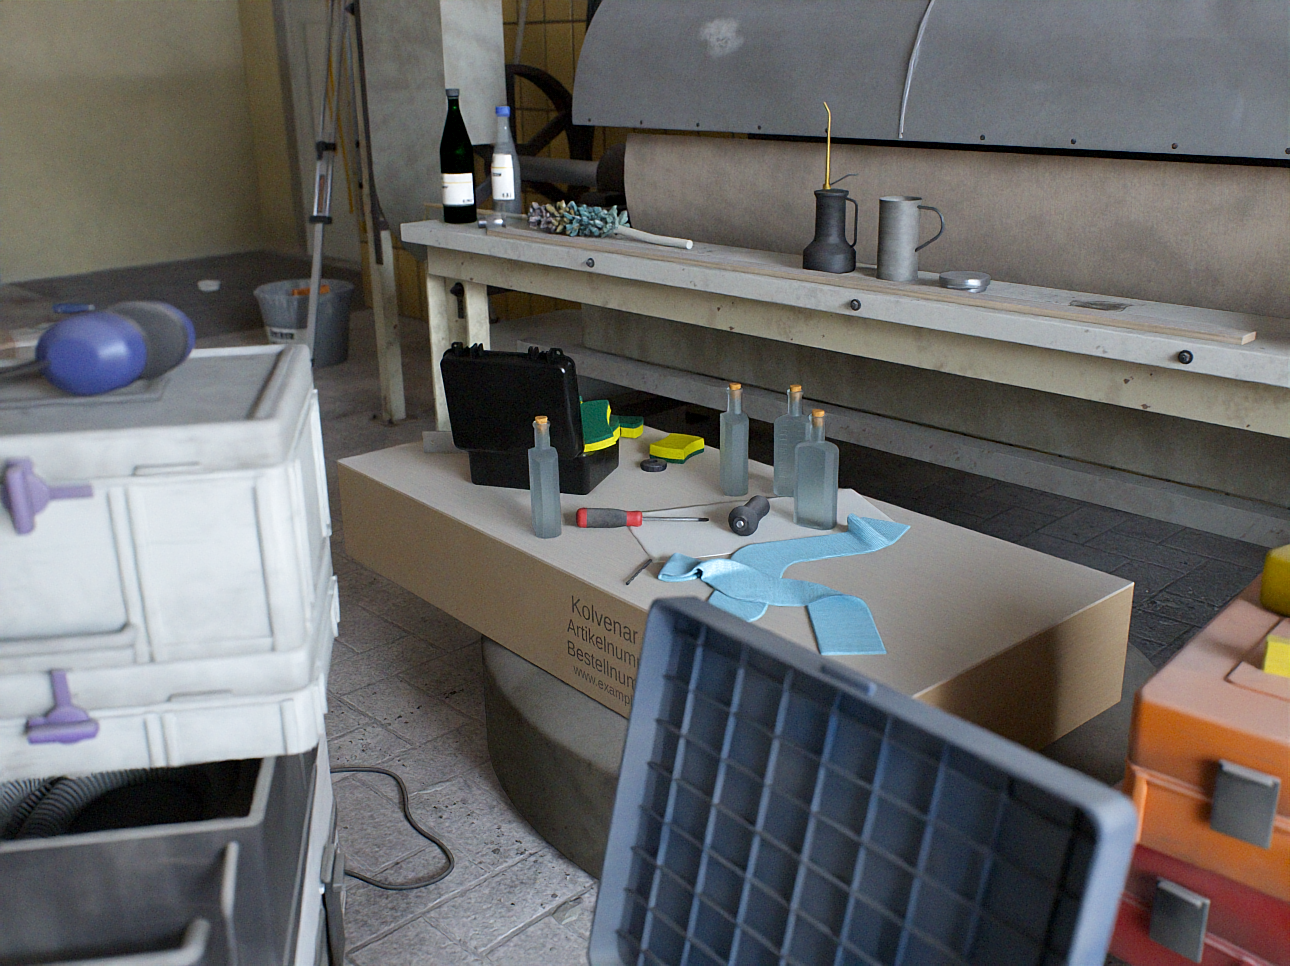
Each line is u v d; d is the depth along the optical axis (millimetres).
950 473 3437
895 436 2369
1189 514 1997
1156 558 2859
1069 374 1912
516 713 1859
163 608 1057
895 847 946
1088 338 1822
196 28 6916
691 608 1079
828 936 994
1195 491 2015
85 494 1006
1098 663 1731
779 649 1005
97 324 1074
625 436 2405
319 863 1388
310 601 1142
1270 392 1707
